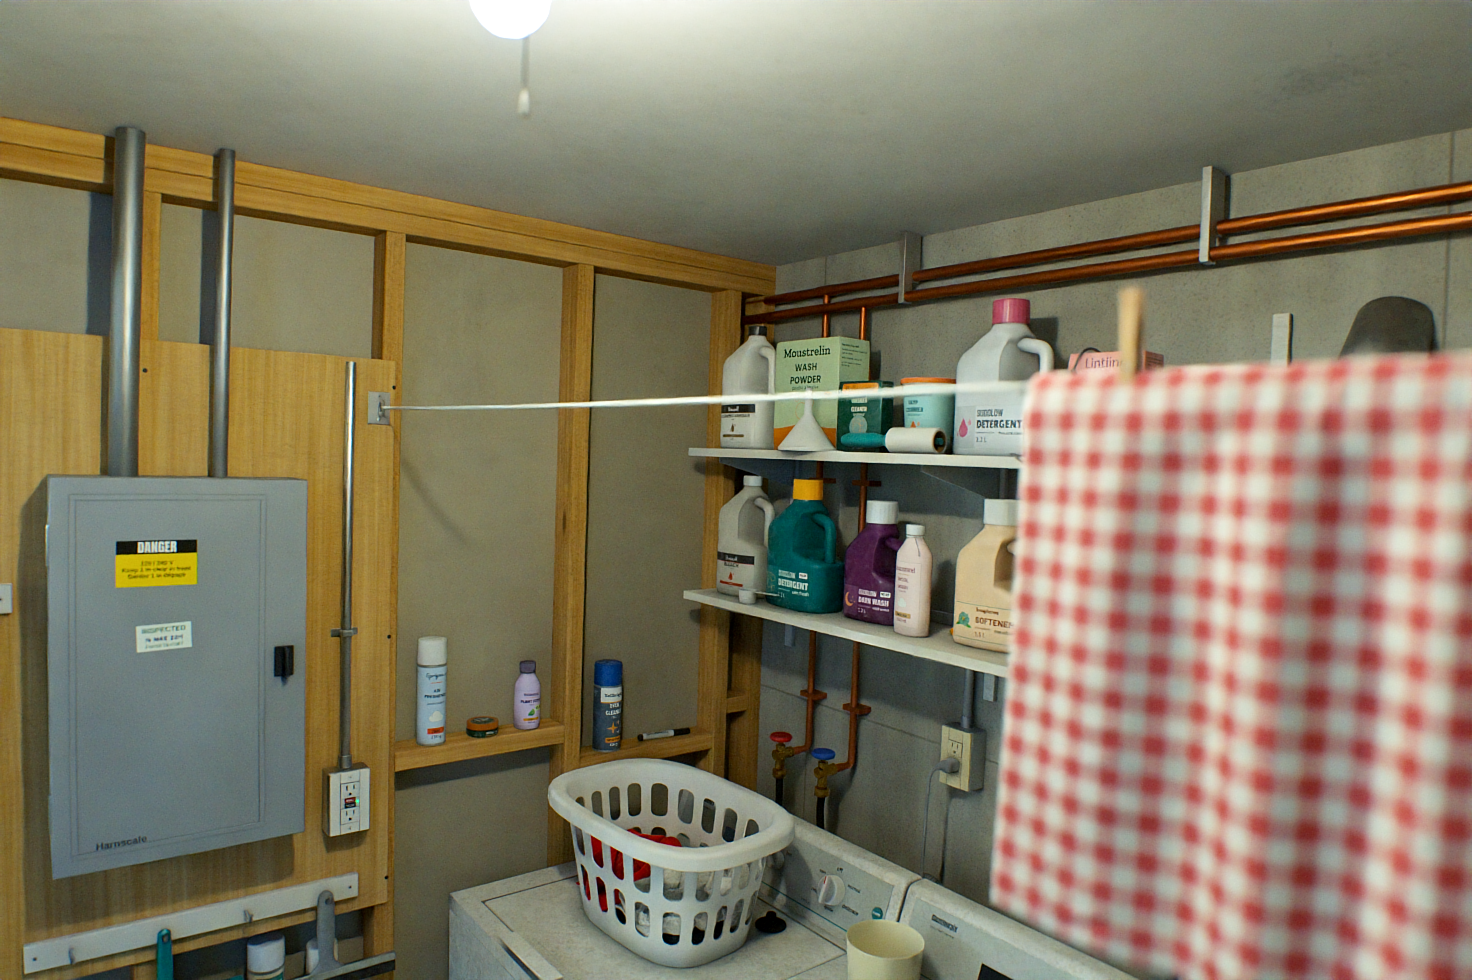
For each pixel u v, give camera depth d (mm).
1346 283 1310
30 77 1197
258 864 1618
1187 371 532
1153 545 542
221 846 1472
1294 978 478
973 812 1826
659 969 1590
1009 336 1552
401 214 1725
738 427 2072
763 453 1920
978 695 1819
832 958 1649
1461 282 1200
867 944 1548
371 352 1774
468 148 1464
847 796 2101
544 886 1881
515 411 1970
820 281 2177
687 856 1509
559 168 1557
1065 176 1494
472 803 1957
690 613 2285
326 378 1649
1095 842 561
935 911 1592
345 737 1681
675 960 1592
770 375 2058
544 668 2046
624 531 2155
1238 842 493
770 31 1023
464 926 1772
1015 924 1510
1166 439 536
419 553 1858
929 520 1919
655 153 1462
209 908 1559
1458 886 419
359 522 1699
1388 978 441
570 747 2012
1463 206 1197
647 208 1797
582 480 1995
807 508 1921
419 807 1885
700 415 2271
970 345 1838
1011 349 1558
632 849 1552
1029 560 608
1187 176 1462
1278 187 1383
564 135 1391
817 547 1946
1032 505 607
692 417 2257
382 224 1705
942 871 1886
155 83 1216
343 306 1741
